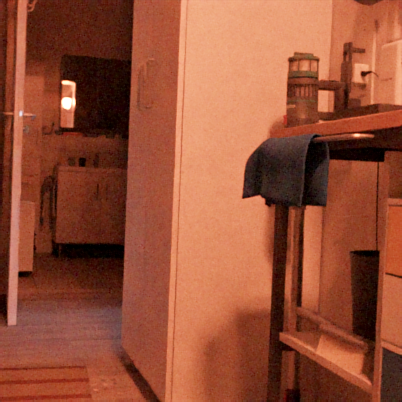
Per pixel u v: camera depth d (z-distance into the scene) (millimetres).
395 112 1023
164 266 1921
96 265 5330
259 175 1422
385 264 1069
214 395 1914
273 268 1488
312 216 1989
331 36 1992
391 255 1051
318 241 1999
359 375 1166
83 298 3855
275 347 1478
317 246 1999
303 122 1695
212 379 1910
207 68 1867
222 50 1878
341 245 1896
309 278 1995
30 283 4312
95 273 4881
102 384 2262
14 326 3074
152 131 2126
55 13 6203
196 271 1881
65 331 3015
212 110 1876
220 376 1917
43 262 5382
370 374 1175
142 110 2210
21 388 2175
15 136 3039
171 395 1875
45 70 6194
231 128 1897
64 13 6228
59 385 2223
